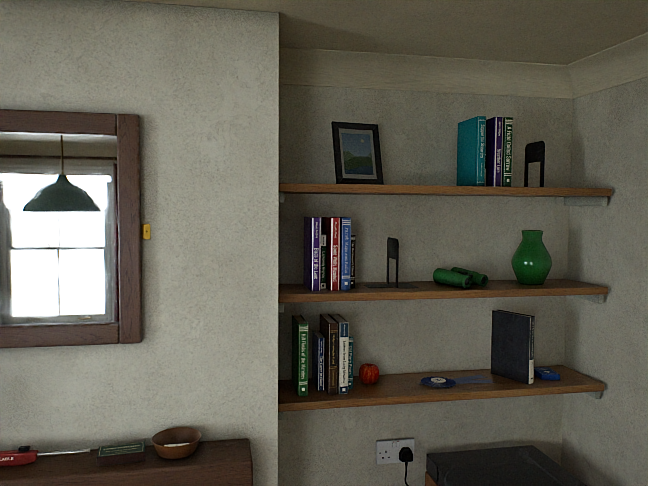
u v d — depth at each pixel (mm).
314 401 1740
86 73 1405
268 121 1500
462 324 2099
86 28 1399
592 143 2024
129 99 1429
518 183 2110
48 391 1431
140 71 1430
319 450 2018
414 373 2043
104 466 1359
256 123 1495
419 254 2049
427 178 2038
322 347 1834
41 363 1424
